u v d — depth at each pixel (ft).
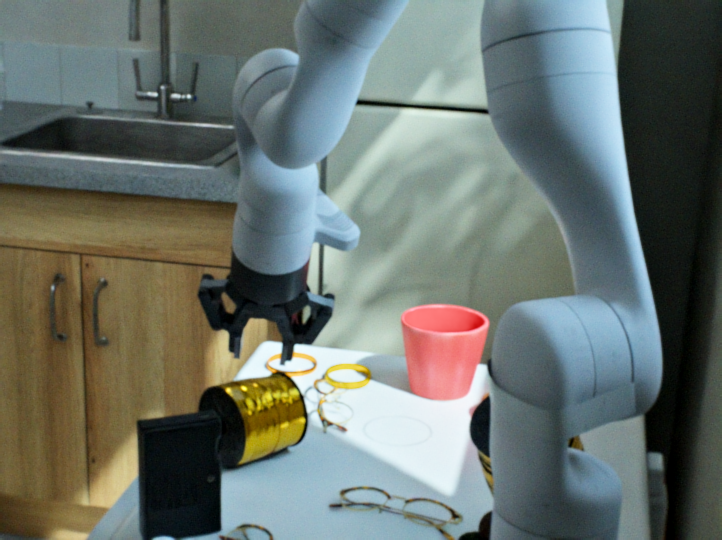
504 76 2.741
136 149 9.389
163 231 7.903
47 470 8.616
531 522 2.772
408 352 4.966
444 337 4.833
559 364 2.617
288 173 3.450
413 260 7.428
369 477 4.319
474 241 7.316
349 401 4.940
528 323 2.673
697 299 8.629
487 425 3.377
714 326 7.431
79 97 9.796
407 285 7.482
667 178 9.099
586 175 2.727
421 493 4.220
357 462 4.427
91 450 8.495
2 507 9.044
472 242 7.321
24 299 8.253
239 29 9.419
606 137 2.715
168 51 9.276
